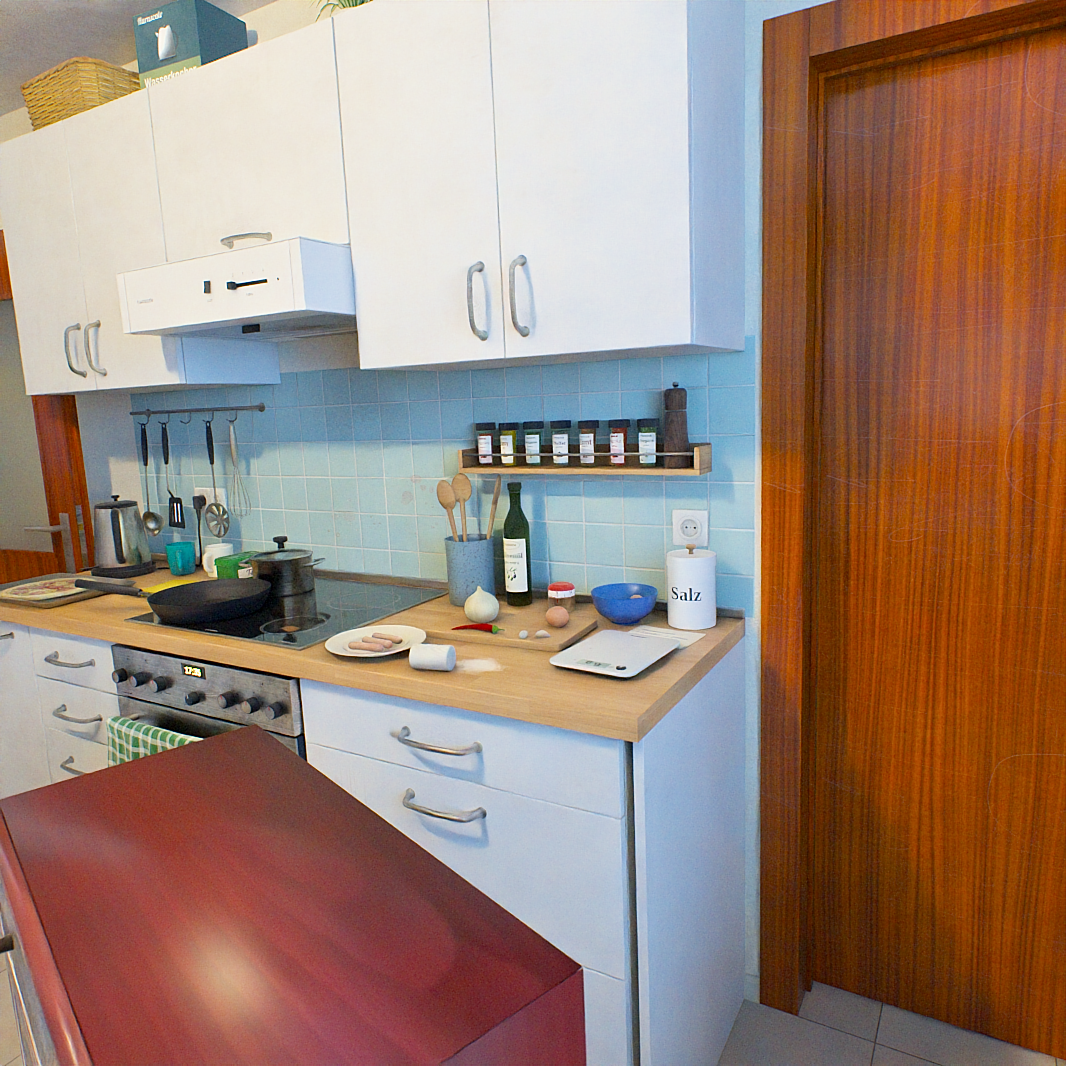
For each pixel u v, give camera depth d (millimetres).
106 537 2382
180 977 738
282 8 2061
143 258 1991
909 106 1487
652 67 1284
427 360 1601
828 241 1594
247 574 2284
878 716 1692
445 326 1566
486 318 1516
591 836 1287
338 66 1596
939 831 1667
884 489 1615
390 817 1514
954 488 1551
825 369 1635
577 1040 732
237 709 1662
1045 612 1507
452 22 1452
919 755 1663
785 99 1484
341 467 2213
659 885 1300
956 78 1444
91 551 2577
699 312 1353
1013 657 1546
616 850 1267
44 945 791
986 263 1466
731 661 1614
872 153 1530
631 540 1801
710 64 1347
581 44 1337
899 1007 1770
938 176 1482
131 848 963
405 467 2098
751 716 1724
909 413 1570
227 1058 642
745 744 1741
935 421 1549
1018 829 1590
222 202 1821
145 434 2522
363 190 1614
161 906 846
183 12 1942
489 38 1421
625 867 1280
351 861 915
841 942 1814
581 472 1740
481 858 1414
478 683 1362
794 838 1706
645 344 1364
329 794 1077
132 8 2071
